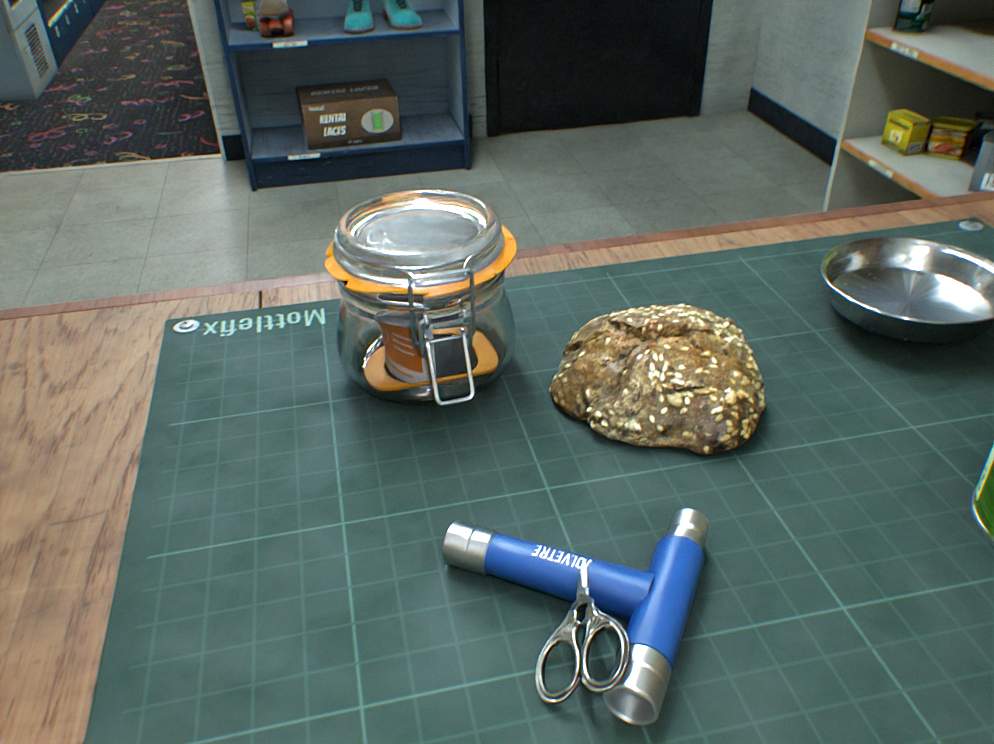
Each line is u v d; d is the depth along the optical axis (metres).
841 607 0.360
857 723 0.316
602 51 3.436
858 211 0.691
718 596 0.365
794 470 0.431
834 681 0.331
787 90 3.403
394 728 0.318
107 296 2.475
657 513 0.407
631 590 0.345
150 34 5.052
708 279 0.596
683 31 3.465
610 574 0.350
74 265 2.638
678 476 0.428
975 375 0.495
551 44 3.375
